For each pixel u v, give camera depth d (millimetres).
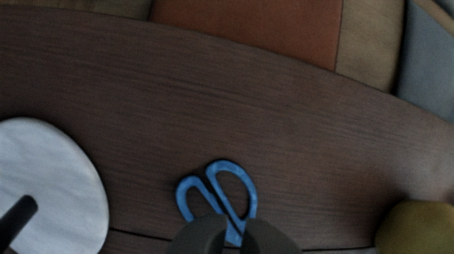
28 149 180
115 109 201
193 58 204
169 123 210
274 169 231
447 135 269
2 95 180
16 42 175
